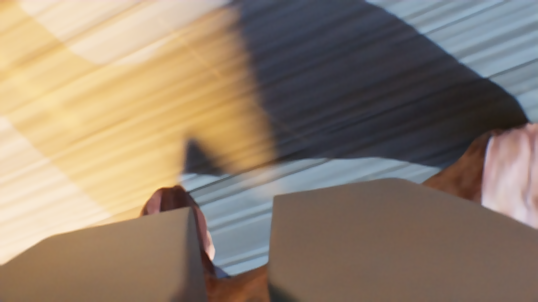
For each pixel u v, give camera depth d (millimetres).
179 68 157
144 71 160
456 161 138
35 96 171
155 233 102
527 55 135
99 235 105
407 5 137
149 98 162
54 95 170
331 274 83
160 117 164
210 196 169
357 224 94
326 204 102
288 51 148
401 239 88
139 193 174
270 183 163
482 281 76
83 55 163
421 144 148
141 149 169
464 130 144
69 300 88
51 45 164
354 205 100
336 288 80
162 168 169
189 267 94
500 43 135
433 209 94
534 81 136
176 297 85
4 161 183
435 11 136
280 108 154
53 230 187
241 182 165
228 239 172
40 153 178
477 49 137
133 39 157
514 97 139
